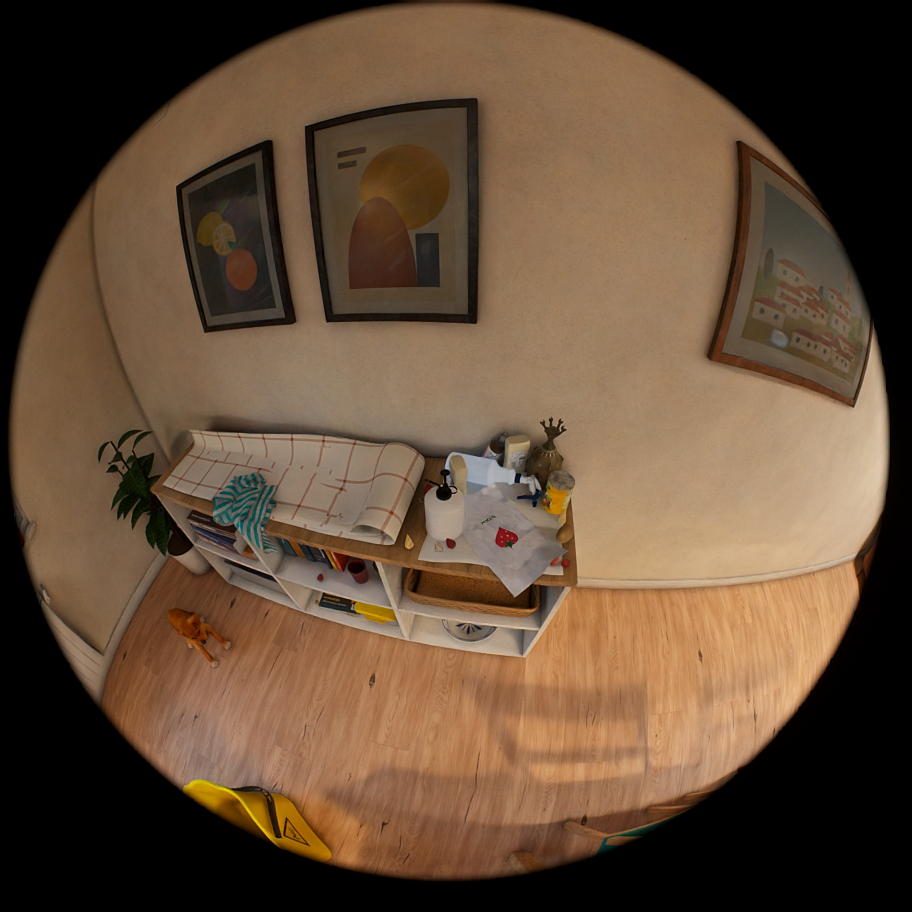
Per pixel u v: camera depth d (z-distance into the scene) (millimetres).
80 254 650
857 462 683
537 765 828
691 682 974
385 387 985
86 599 834
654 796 559
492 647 1204
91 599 872
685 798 451
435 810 686
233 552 1154
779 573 1221
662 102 346
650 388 818
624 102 385
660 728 842
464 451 1083
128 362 1136
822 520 934
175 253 772
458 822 637
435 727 988
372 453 1011
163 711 781
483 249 694
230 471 1028
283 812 507
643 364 782
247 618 1316
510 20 268
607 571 1381
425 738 949
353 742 914
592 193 558
